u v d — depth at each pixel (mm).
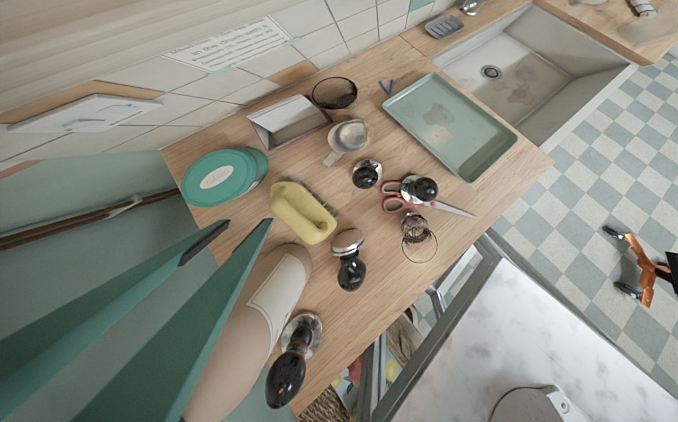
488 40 988
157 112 355
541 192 1221
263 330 242
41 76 63
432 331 418
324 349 338
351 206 433
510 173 482
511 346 385
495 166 487
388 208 435
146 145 422
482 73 897
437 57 667
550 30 833
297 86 553
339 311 359
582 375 373
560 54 877
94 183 455
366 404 386
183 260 81
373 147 491
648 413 357
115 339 470
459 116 536
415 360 393
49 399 372
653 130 1448
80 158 361
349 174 461
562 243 1110
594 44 747
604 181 1271
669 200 1241
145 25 67
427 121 525
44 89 67
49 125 253
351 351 339
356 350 339
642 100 1558
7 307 405
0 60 55
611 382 371
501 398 355
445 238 417
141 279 66
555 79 906
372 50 622
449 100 556
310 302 362
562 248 1100
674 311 1008
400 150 491
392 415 343
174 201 794
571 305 554
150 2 67
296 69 495
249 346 226
